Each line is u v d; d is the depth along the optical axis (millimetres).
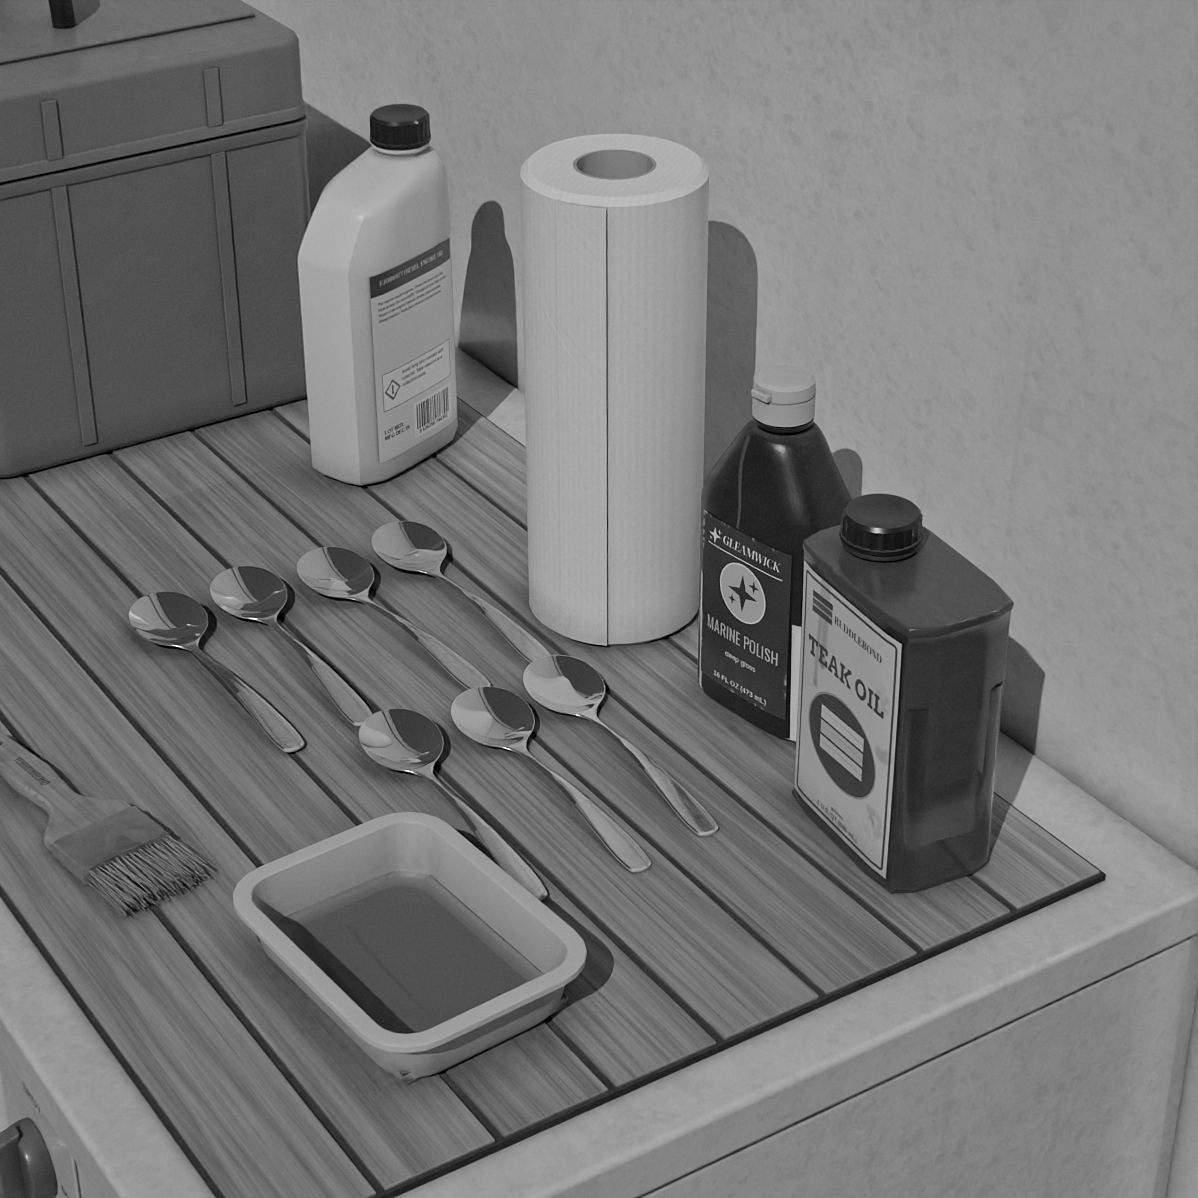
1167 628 1256
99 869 1265
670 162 1362
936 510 1394
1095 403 1254
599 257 1330
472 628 1480
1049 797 1339
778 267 1458
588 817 1302
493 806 1323
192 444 1685
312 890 1233
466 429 1704
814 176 1402
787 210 1434
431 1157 1095
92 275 1607
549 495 1424
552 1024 1174
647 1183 1120
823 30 1357
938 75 1285
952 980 1207
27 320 1596
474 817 1297
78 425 1650
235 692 1403
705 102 1474
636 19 1512
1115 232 1206
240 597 1501
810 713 1283
